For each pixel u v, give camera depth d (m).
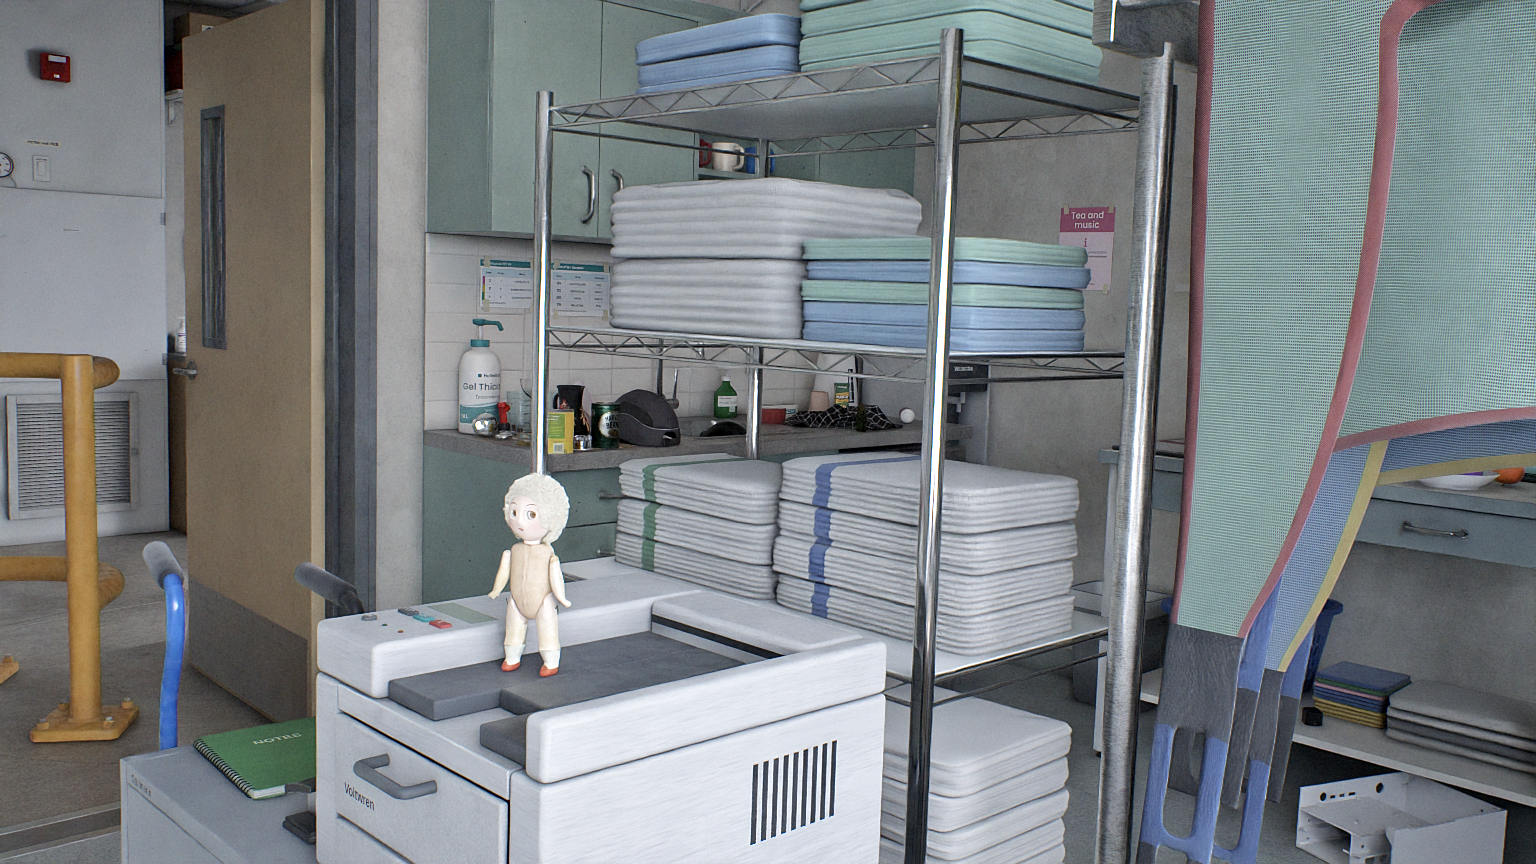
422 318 3.546
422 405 3.570
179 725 3.855
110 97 6.404
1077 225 4.556
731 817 1.105
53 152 6.254
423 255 3.530
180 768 1.523
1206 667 1.199
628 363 4.025
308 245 3.556
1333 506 1.277
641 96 1.713
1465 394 1.080
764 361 4.419
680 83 1.807
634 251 1.846
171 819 1.438
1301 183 1.118
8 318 6.176
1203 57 1.177
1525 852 3.267
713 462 1.983
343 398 3.467
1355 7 1.076
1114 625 1.388
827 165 4.084
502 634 1.240
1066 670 4.665
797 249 1.673
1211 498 1.189
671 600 1.357
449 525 3.496
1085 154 4.523
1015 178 4.735
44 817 3.174
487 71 3.269
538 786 0.976
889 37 1.542
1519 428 1.207
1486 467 1.232
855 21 1.576
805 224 1.682
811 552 1.677
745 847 1.120
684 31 1.796
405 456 3.549
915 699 1.407
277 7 3.647
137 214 6.525
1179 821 3.390
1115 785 1.398
